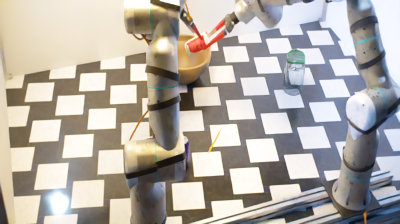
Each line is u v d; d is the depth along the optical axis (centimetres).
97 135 260.1
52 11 280.1
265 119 272.6
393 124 273.3
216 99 282.3
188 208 230.5
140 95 282.5
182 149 182.7
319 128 269.2
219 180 242.4
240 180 242.8
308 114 276.4
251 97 284.5
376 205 228.6
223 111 275.8
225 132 264.8
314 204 233.6
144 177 181.7
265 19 234.2
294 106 280.5
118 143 256.8
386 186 243.4
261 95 285.9
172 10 177.7
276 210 227.1
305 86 292.7
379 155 257.2
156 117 180.4
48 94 280.4
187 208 230.5
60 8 280.7
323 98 286.0
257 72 300.1
